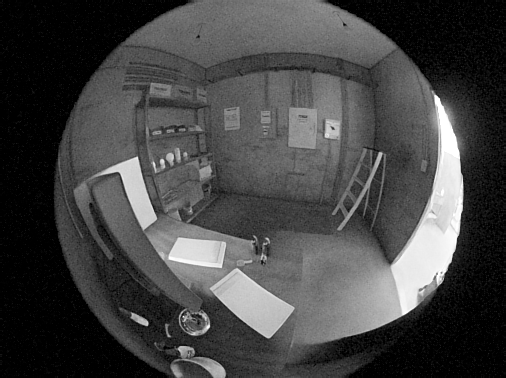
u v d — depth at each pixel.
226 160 2.326
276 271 0.338
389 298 0.403
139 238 0.080
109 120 0.456
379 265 0.824
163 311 0.160
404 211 0.743
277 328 0.168
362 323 0.348
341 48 0.596
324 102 1.427
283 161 2.051
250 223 1.749
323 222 1.689
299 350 0.328
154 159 1.252
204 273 0.321
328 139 1.676
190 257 0.358
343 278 0.857
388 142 1.021
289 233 1.544
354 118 1.369
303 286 0.878
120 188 0.061
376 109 1.098
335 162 1.794
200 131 1.603
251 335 0.158
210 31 0.486
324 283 0.863
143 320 0.095
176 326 0.139
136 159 0.383
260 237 1.498
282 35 0.673
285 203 2.237
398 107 0.575
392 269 0.682
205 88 1.748
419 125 0.327
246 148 2.122
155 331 0.092
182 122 1.566
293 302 0.239
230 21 0.359
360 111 1.270
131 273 0.097
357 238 1.302
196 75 1.409
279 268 0.348
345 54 0.698
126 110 0.622
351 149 1.611
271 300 0.242
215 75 1.462
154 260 0.094
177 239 0.426
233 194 2.592
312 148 1.707
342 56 0.786
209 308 0.218
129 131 0.779
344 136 1.544
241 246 0.436
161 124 1.208
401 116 0.589
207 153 1.947
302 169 2.016
